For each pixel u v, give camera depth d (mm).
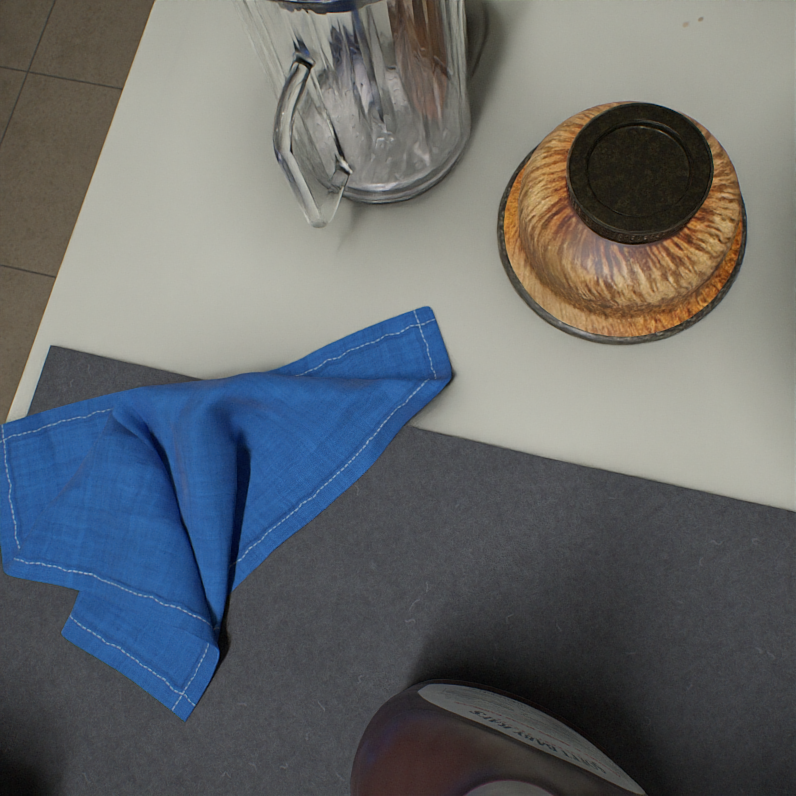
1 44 1432
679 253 406
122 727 424
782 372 433
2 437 465
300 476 442
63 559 429
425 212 472
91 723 426
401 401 429
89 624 424
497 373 448
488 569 422
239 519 440
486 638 416
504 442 440
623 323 439
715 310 443
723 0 482
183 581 413
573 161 401
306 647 422
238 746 415
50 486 455
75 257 488
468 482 433
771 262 446
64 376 470
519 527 426
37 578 428
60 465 457
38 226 1349
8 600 442
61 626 437
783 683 398
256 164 489
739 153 461
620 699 404
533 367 447
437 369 448
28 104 1401
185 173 493
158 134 500
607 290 412
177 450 425
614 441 434
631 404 437
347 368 454
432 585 424
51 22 1432
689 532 417
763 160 459
